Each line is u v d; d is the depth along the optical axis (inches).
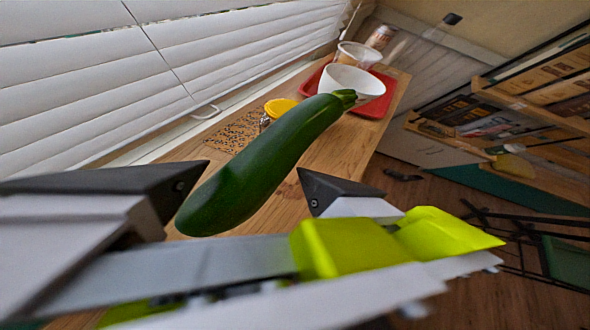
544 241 35.71
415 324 35.53
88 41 4.26
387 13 26.12
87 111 5.13
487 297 42.31
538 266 51.15
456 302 39.88
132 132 6.84
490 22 23.90
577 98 26.64
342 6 14.42
